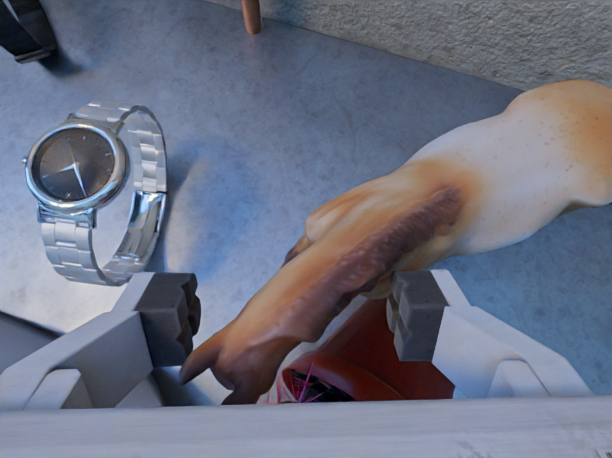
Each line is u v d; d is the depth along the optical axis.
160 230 0.240
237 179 0.252
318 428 0.051
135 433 0.050
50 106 0.258
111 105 0.184
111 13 0.276
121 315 0.083
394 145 0.261
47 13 0.274
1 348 0.209
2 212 0.242
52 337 0.216
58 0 0.277
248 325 0.088
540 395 0.065
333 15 0.266
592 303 0.242
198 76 0.267
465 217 0.124
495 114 0.269
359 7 0.253
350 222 0.107
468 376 0.086
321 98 0.267
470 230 0.130
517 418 0.053
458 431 0.051
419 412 0.054
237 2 0.281
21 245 0.238
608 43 0.225
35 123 0.255
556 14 0.217
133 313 0.083
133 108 0.187
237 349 0.087
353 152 0.259
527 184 0.128
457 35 0.252
